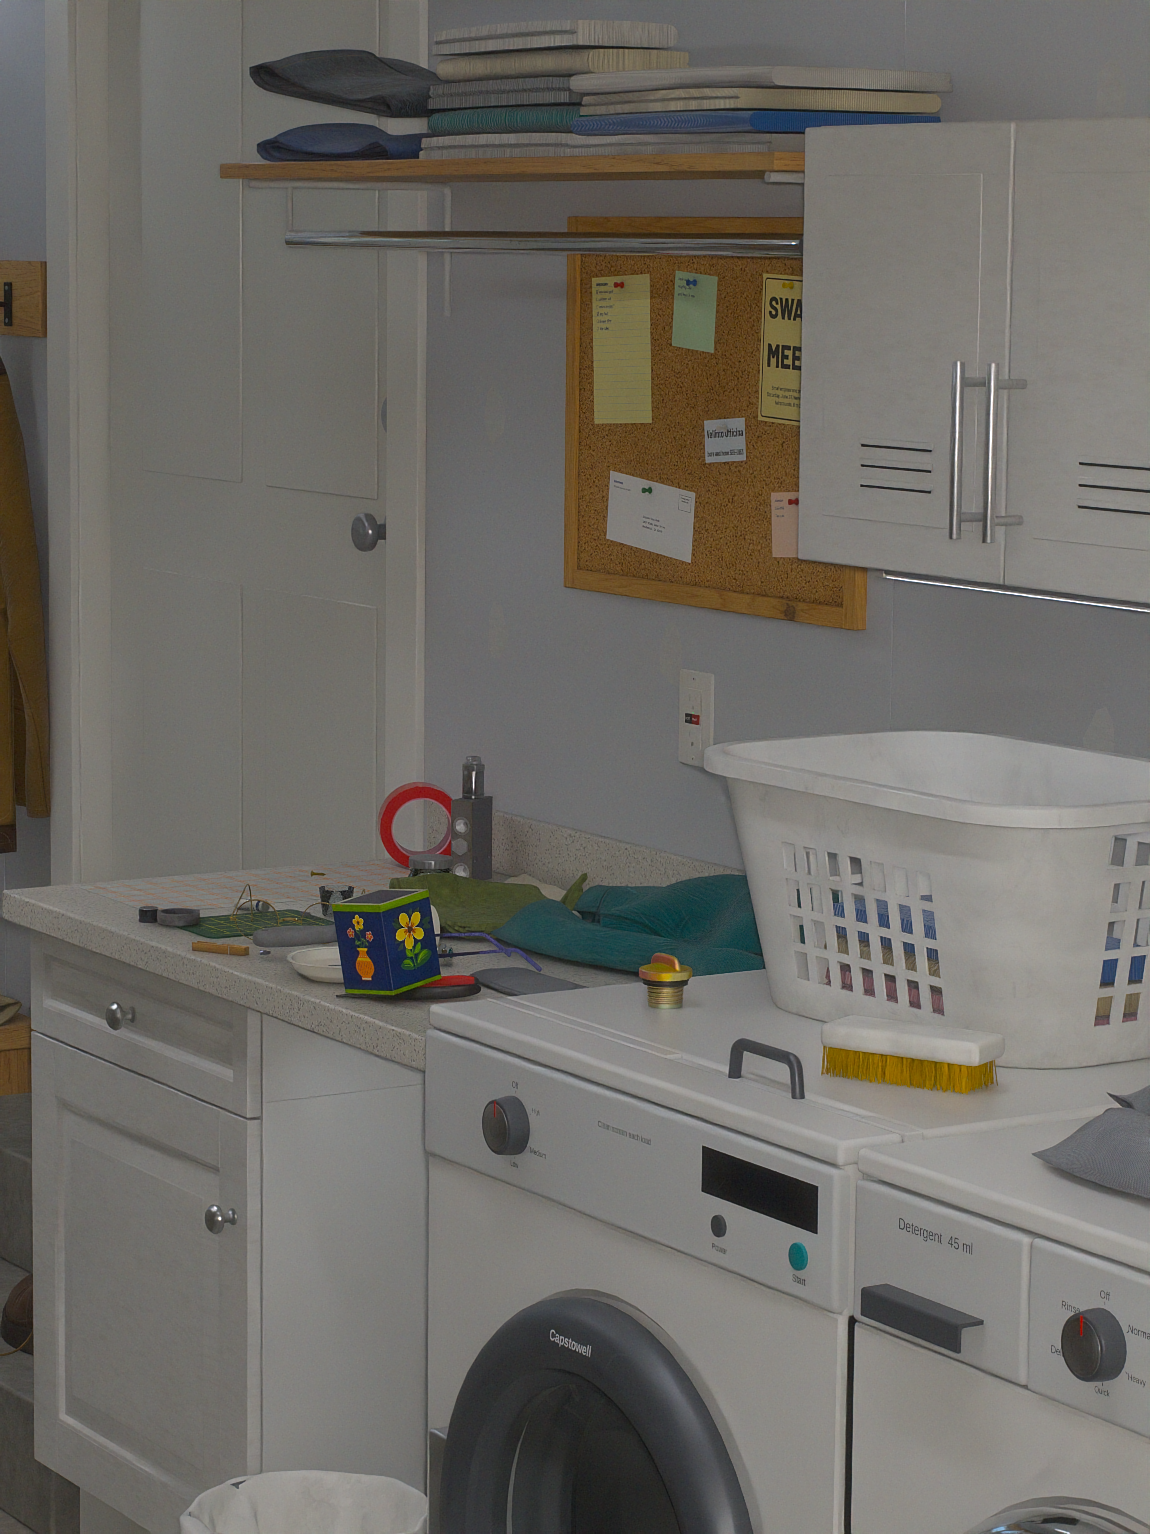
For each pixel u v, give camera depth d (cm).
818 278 399.6
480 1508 380.4
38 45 628.0
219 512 595.8
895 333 389.1
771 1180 339.1
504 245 463.8
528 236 459.3
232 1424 464.2
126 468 621.9
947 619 437.6
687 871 481.1
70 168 618.4
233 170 505.5
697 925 457.7
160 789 617.6
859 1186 328.5
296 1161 460.0
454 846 510.0
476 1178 383.2
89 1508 515.7
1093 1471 305.6
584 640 501.5
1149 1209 309.2
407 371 532.4
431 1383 393.2
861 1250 328.8
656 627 487.3
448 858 486.8
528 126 460.4
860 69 418.3
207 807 604.2
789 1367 339.9
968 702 435.3
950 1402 320.7
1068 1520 304.0
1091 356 364.1
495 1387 373.9
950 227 380.7
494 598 519.6
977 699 433.9
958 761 404.3
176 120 598.7
